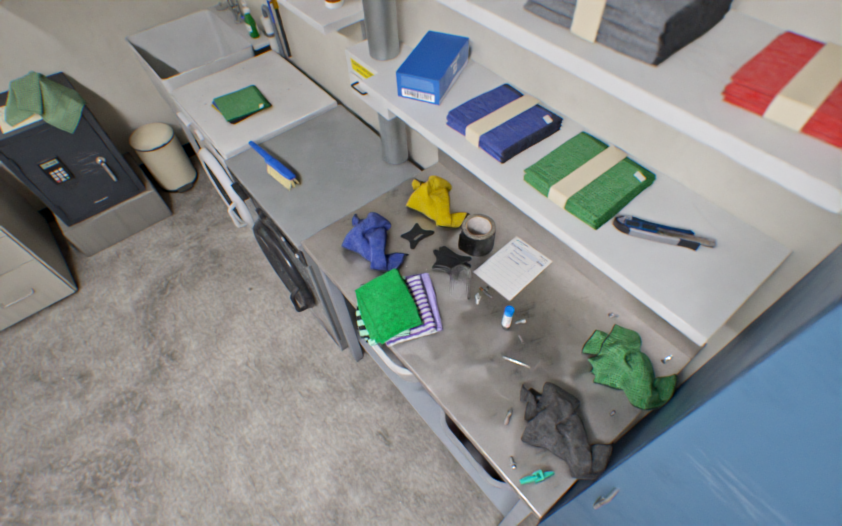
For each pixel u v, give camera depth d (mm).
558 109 1158
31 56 2301
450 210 1595
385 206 1614
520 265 1446
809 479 551
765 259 876
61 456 2029
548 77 1128
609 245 905
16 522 1881
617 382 1216
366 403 2130
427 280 1408
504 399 1203
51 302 2427
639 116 991
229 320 2407
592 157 1007
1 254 2123
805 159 541
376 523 1844
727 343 1136
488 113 1102
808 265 882
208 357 2287
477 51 1273
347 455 1998
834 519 554
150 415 2125
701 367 1214
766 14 721
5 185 2501
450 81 1203
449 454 1989
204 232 2766
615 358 1191
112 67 2551
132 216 2688
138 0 2437
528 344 1292
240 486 1937
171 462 2001
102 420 2117
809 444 522
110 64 2536
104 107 2649
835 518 552
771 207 877
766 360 506
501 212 1583
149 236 2759
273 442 2039
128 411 2138
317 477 1950
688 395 877
